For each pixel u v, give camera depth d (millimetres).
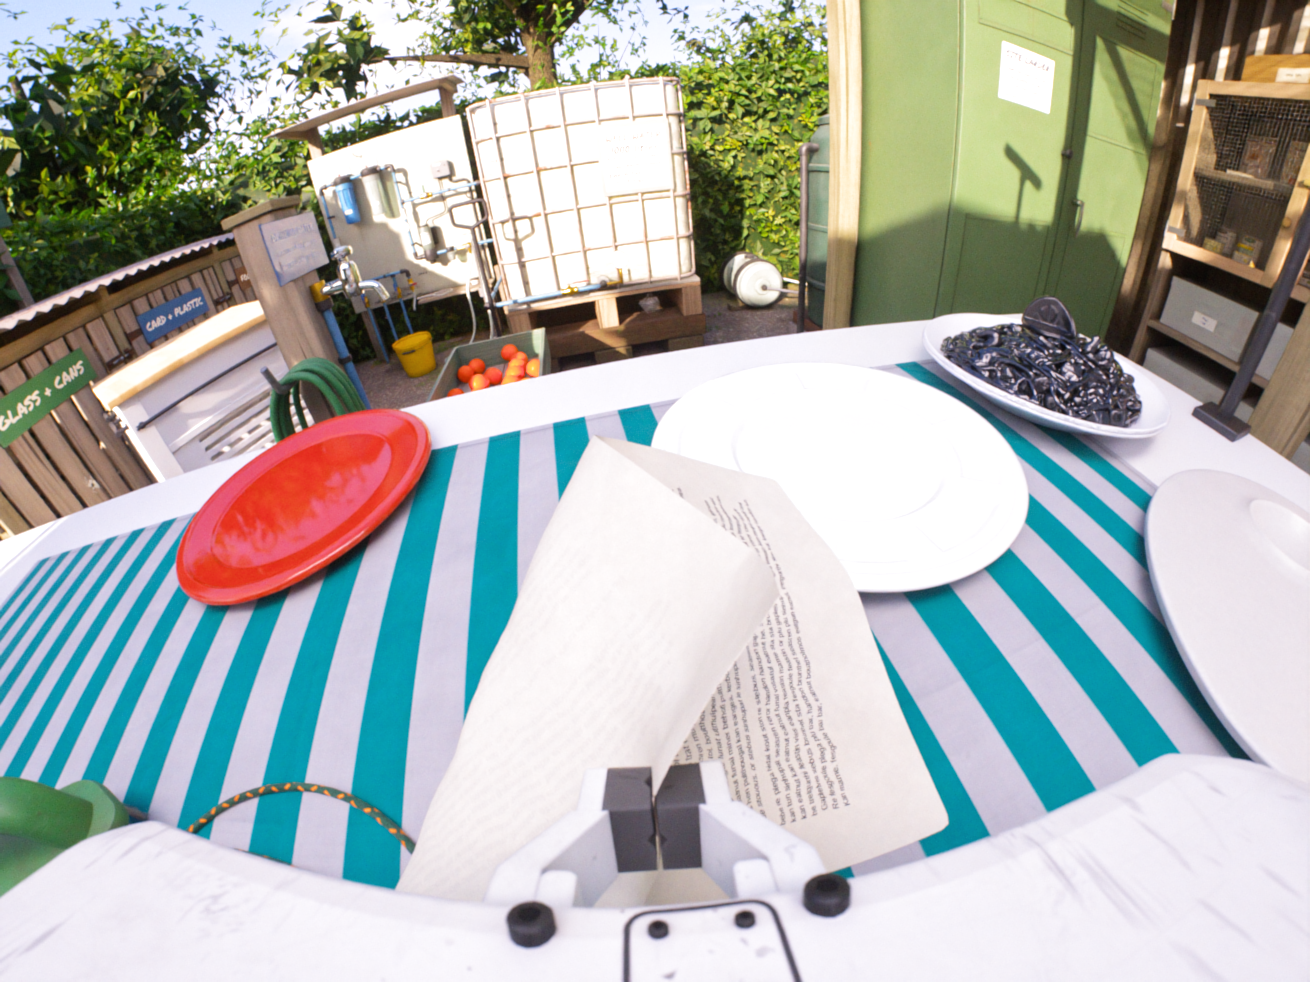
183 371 786
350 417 444
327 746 186
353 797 163
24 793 83
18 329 994
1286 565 154
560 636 156
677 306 2510
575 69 2750
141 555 320
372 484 348
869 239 1273
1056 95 715
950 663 194
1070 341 331
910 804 146
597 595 157
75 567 314
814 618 202
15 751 146
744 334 2755
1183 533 198
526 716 143
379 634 242
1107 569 214
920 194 990
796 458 321
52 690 191
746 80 2604
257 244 642
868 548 240
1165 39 577
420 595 264
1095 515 249
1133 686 156
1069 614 198
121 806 117
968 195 880
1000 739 159
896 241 1151
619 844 77
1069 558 227
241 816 151
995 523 235
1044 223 935
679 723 90
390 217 2628
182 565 276
